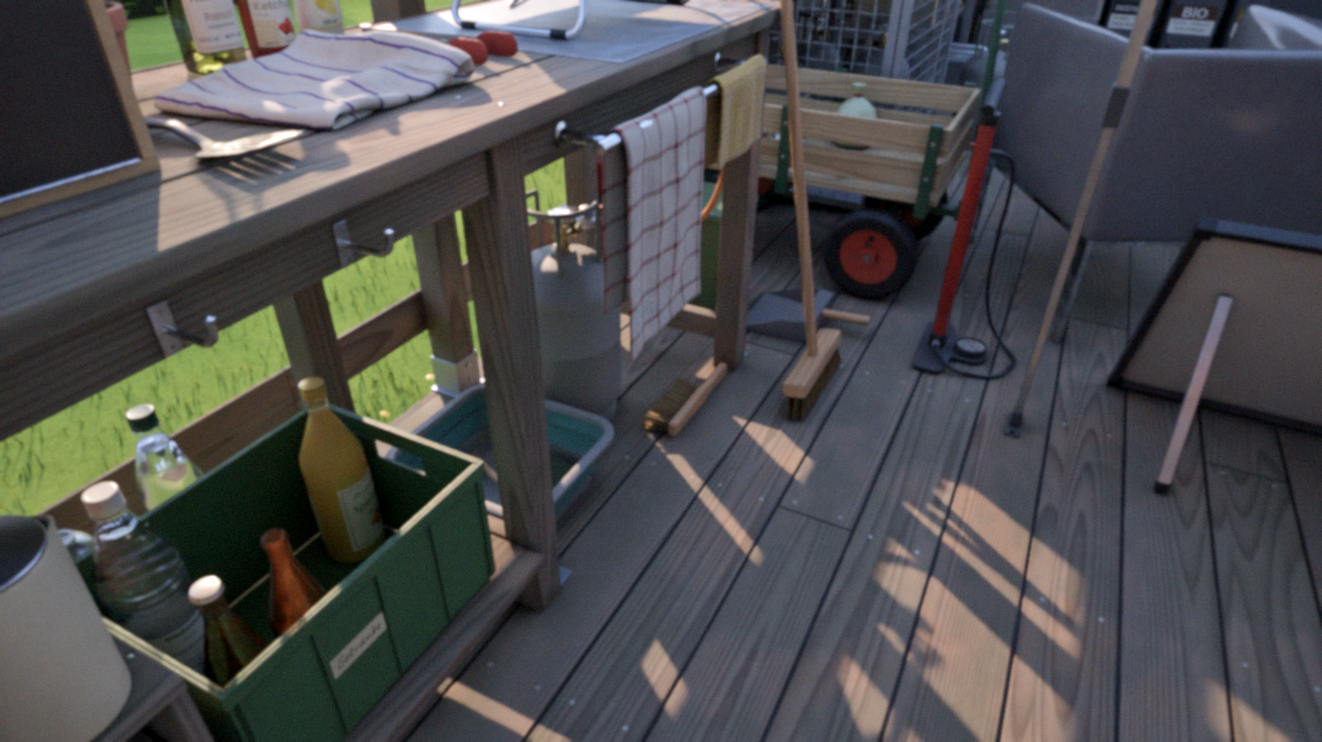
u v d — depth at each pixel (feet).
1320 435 5.676
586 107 3.431
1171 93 5.555
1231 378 5.611
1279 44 6.657
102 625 2.057
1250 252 4.543
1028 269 7.988
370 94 2.882
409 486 3.808
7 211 1.949
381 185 2.327
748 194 5.515
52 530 1.894
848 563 4.619
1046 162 6.771
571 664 4.020
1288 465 5.415
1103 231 6.122
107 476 3.919
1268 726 3.772
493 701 3.839
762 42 5.010
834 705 3.841
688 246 4.135
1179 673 4.012
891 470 5.329
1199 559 4.673
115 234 1.870
